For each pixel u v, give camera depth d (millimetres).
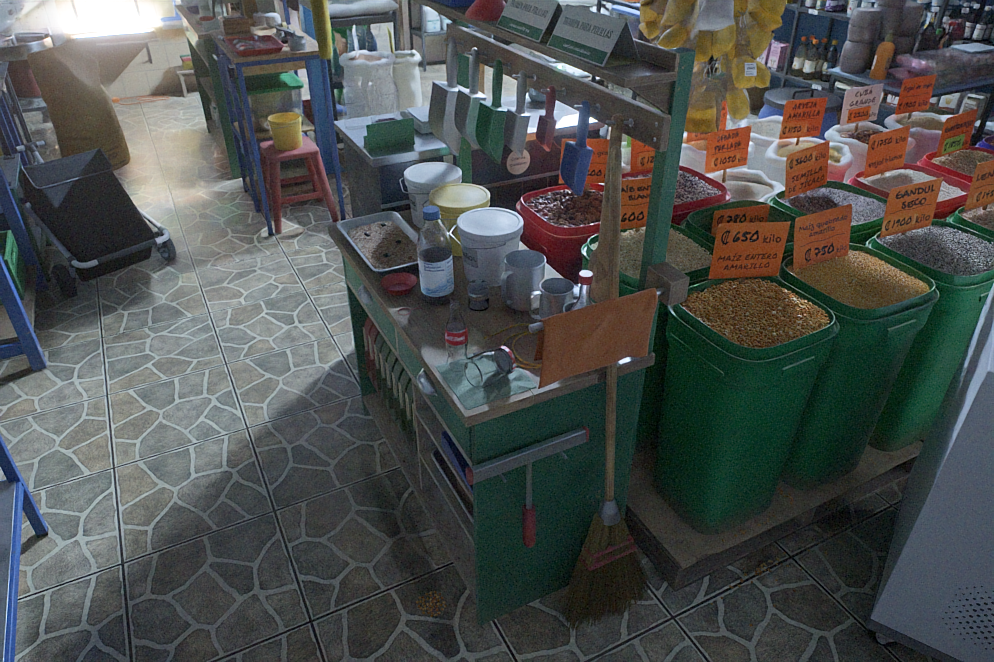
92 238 3335
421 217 2244
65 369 2942
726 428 1833
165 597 2041
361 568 2126
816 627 1967
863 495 2354
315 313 3307
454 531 2119
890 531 2248
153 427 2646
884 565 1976
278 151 3890
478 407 1537
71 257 3253
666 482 2139
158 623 1972
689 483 2030
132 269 3653
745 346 1716
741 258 1915
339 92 5474
